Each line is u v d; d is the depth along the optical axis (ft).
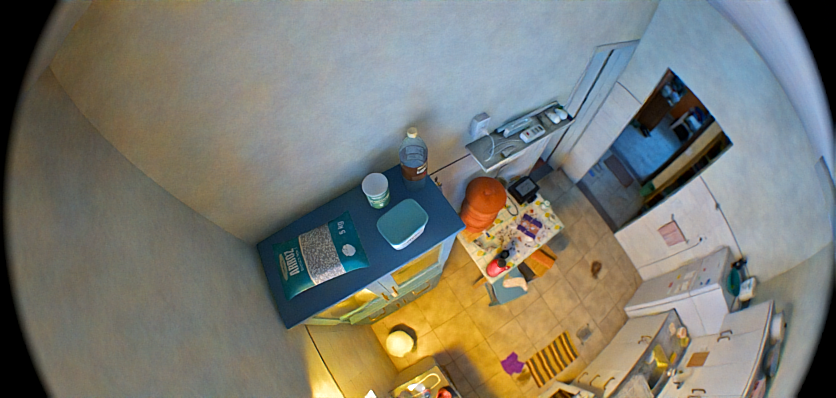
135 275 0.936
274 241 3.231
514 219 7.180
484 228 6.141
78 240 0.477
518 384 7.254
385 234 2.892
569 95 5.107
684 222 5.846
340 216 3.216
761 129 2.052
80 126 0.535
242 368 1.591
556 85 4.373
